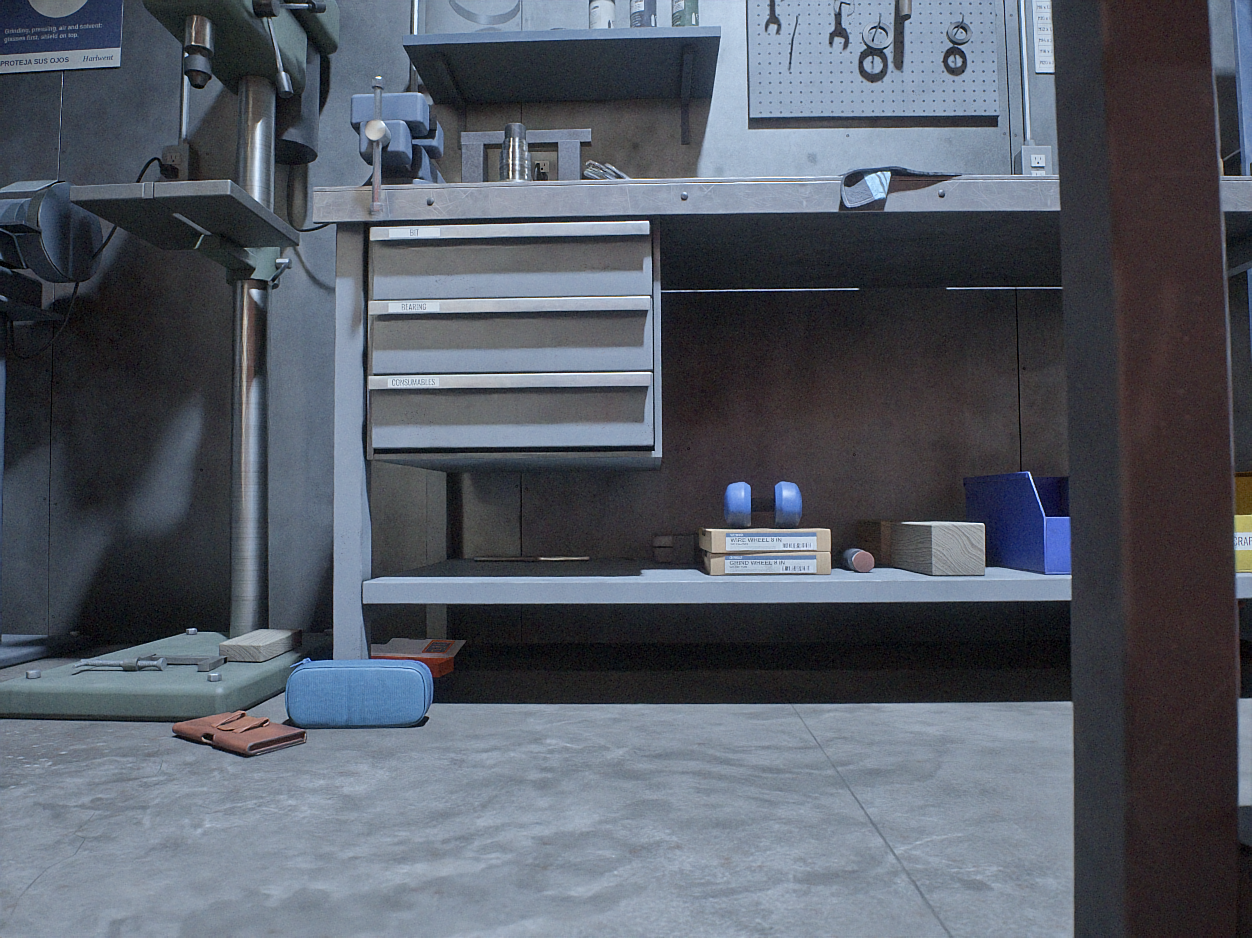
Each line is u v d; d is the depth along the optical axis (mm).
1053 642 2027
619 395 1405
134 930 668
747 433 2071
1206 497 350
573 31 1828
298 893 740
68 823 897
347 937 663
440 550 2004
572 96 2087
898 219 1563
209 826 896
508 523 2082
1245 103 1787
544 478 2083
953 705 1426
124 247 2139
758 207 1378
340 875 778
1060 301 2057
